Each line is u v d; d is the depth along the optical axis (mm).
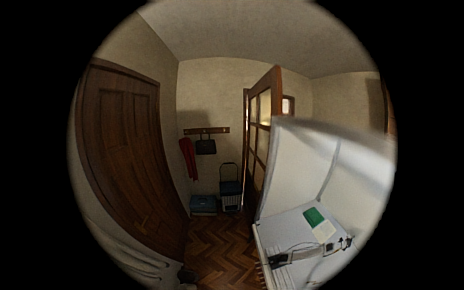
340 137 120
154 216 506
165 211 711
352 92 432
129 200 311
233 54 949
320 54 436
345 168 472
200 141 1257
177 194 1052
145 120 575
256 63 1095
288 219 666
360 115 404
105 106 158
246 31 479
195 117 1255
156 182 689
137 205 369
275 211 739
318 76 966
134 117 441
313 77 1085
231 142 1425
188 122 1262
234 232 1112
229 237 1022
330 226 360
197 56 918
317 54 469
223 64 1063
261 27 388
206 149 1271
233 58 1043
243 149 1466
